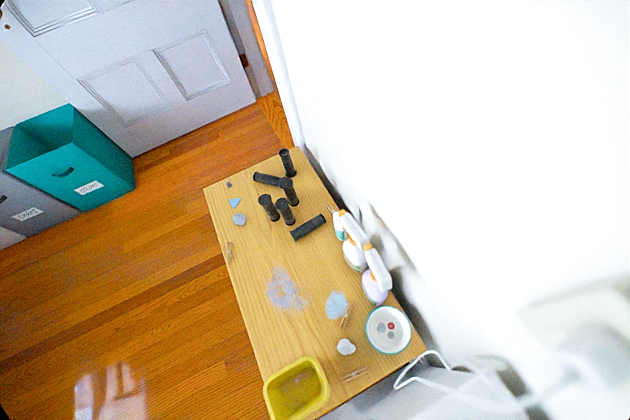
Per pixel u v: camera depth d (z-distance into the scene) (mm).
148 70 1482
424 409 351
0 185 1296
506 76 191
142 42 1376
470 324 428
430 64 253
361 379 619
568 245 206
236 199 923
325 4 386
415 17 243
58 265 1465
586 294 183
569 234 201
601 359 165
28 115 1472
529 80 177
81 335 1252
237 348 1142
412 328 661
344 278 745
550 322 226
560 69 158
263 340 688
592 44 140
